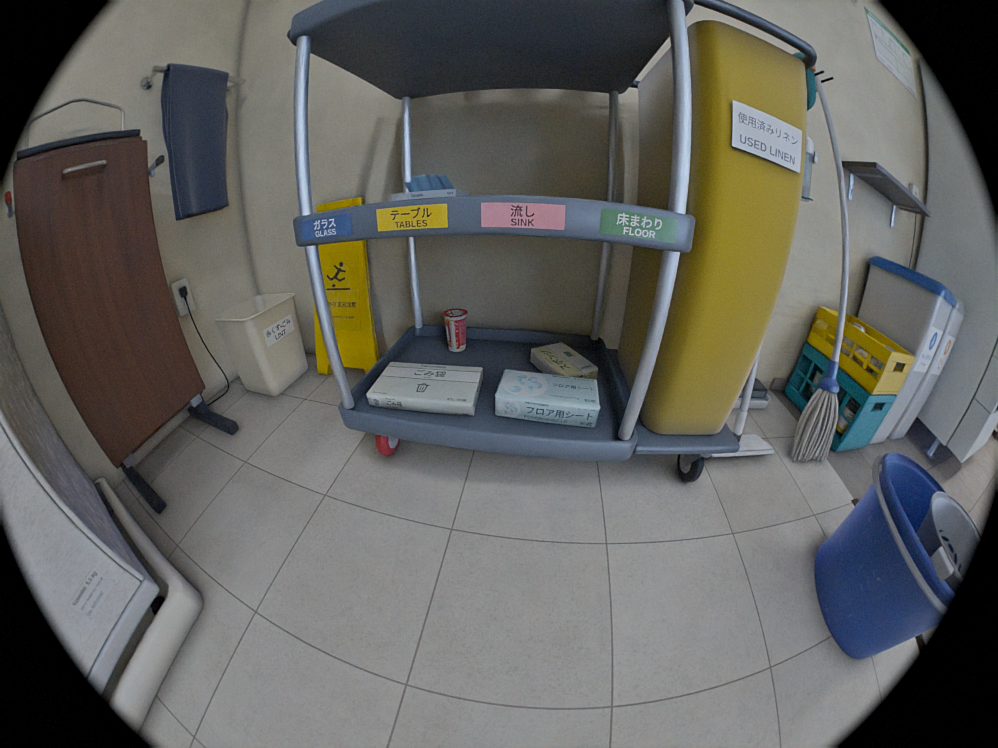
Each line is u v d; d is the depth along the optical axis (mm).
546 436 538
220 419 663
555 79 485
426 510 536
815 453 493
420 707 211
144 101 260
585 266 799
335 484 571
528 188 722
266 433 687
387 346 1039
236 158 733
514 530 500
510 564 437
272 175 771
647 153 482
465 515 530
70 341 203
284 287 989
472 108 630
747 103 216
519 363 778
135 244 357
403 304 948
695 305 385
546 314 889
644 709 183
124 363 366
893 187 273
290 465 600
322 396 861
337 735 142
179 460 525
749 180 273
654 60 471
